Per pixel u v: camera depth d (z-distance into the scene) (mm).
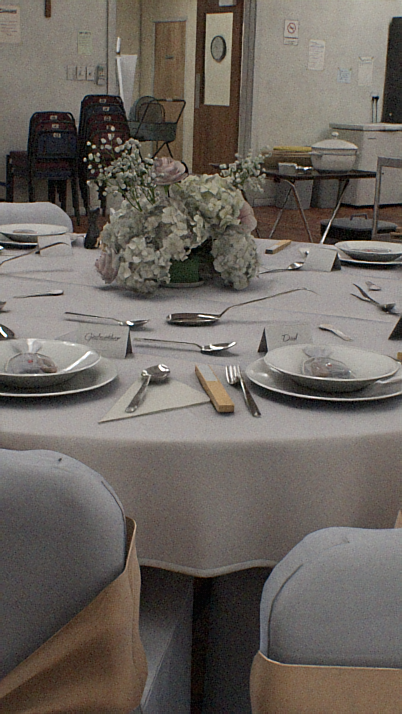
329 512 1284
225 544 1283
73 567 1040
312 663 843
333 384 1413
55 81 8676
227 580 1509
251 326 1864
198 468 1257
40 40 8510
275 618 852
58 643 1060
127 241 2134
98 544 1013
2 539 1054
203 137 10539
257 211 9811
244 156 10080
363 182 10200
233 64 9958
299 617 838
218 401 1363
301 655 842
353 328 1875
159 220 2073
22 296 2048
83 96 8860
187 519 1268
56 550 1043
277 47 9925
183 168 2089
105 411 1354
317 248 2499
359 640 842
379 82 10800
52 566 1052
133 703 1097
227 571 1292
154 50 13976
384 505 1337
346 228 5072
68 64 8707
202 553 1271
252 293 2164
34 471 996
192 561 1278
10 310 1930
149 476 1263
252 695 882
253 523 1295
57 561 1047
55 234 2659
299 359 1552
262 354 1671
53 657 1058
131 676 1088
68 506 1000
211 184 2122
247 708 1519
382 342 1777
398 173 10451
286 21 9909
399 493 1334
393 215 9849
